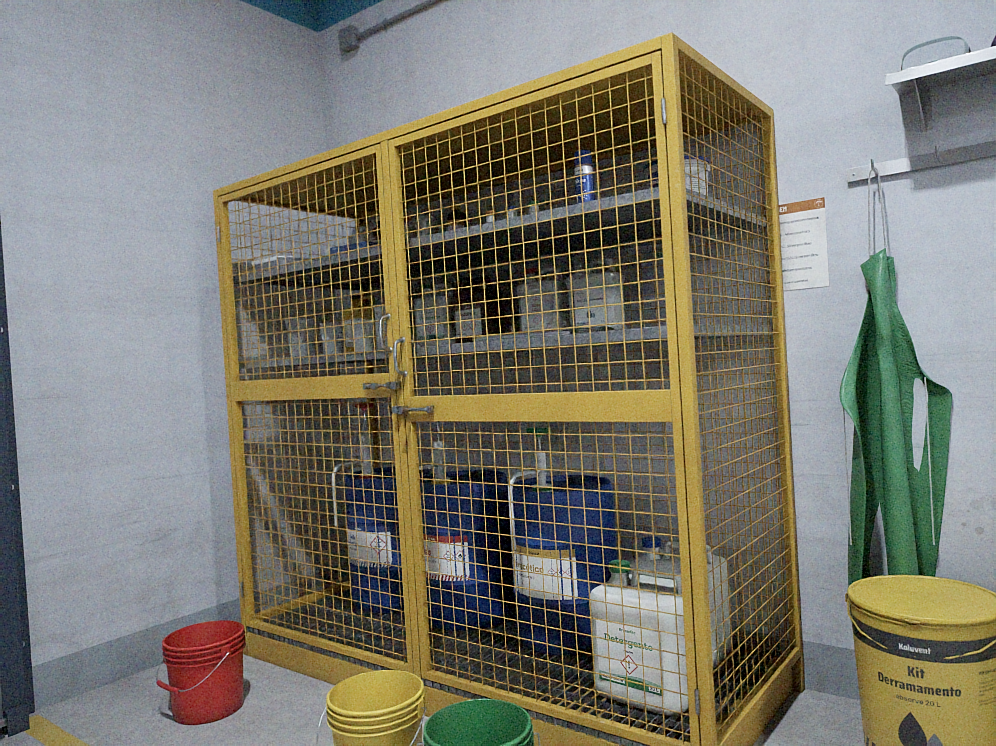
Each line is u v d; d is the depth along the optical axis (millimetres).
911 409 2172
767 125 2353
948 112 2081
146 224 2962
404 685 2093
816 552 2357
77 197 2757
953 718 1745
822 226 2297
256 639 2928
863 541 2138
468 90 3134
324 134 3707
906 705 1791
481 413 2164
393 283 2359
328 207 3341
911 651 1771
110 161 2859
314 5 3689
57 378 2677
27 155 2628
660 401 1814
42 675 2601
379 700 2107
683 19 2541
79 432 2730
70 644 2677
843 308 2274
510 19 2984
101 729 2412
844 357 2279
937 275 2117
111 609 2796
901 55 2145
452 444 3288
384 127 3452
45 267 2660
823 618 2354
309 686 2646
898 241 2173
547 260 2882
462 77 3151
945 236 2100
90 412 2764
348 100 3594
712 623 2300
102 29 2854
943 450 2123
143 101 2972
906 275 2164
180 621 3010
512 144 2541
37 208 2647
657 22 2600
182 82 3109
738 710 1981
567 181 2857
